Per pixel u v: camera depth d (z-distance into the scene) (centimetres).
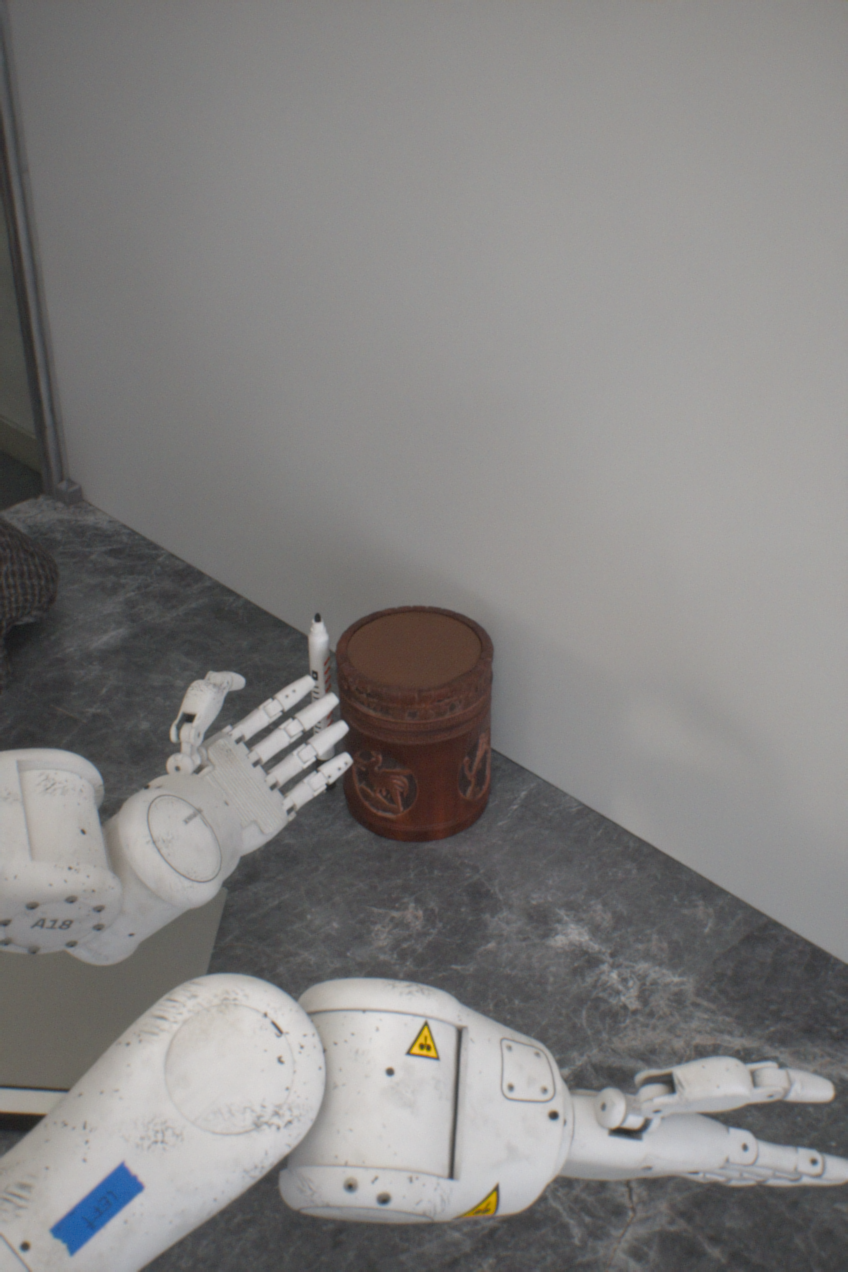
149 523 177.7
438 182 129.9
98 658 163.0
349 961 132.4
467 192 128.3
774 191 109.5
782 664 124.5
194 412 164.2
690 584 127.8
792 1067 123.9
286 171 141.6
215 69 142.9
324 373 148.3
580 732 142.9
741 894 136.8
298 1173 81.7
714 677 129.7
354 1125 81.5
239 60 140.4
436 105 127.1
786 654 123.8
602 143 117.7
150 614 168.5
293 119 138.6
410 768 138.5
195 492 169.4
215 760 127.2
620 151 116.8
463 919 135.8
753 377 116.4
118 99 153.7
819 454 115.0
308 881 139.3
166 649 164.0
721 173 111.8
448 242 131.7
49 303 174.8
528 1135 85.2
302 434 153.8
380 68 129.6
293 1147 80.1
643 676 135.1
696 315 117.7
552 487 134.0
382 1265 111.5
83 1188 77.7
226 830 118.9
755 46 106.5
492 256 129.0
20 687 159.6
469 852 141.7
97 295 168.1
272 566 165.1
